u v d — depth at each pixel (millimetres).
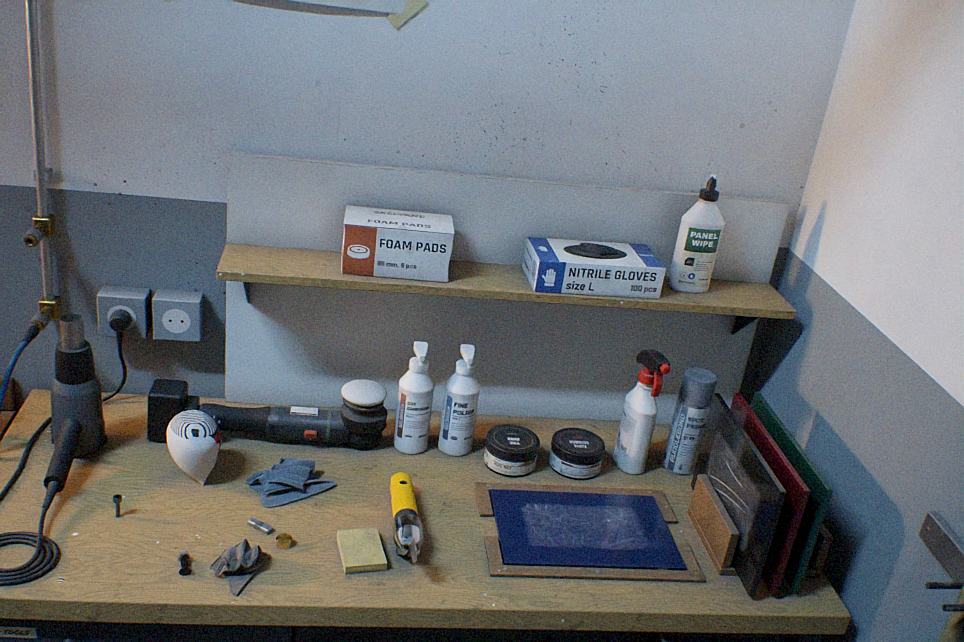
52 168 1678
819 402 1736
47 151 1665
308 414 1751
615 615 1467
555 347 1904
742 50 1717
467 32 1653
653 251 1836
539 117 1730
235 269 1631
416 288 1670
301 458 1733
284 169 1691
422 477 1724
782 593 1552
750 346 1951
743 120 1774
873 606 1524
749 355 1995
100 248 1749
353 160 1727
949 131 1409
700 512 1666
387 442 1815
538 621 1456
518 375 1923
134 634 1407
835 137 1742
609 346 1916
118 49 1605
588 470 1770
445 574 1493
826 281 1740
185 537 1500
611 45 1688
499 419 1944
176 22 1596
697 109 1755
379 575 1473
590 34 1676
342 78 1664
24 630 1383
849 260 1667
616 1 1657
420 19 1635
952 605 1213
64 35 1586
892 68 1570
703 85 1737
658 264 1729
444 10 1633
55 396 1600
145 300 1750
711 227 1734
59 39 1588
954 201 1388
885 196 1569
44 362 1834
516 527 1607
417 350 1700
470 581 1485
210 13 1596
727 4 1679
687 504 1750
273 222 1731
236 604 1382
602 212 1790
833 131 1751
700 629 1498
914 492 1438
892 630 1467
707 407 1780
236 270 1628
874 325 1576
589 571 1531
